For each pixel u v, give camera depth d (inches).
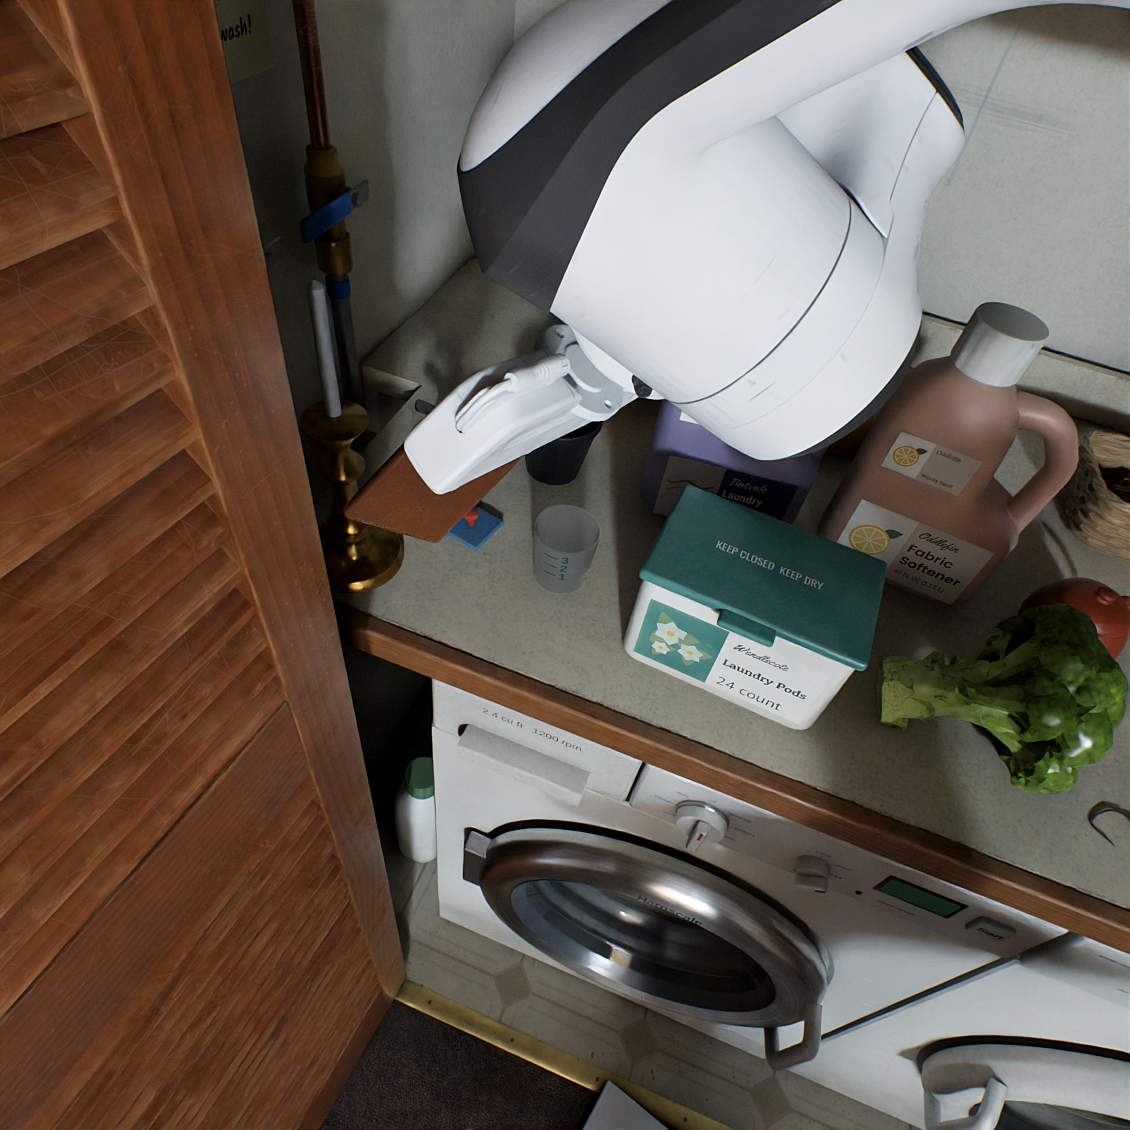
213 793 16.48
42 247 8.35
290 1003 28.33
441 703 28.16
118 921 15.15
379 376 34.20
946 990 31.01
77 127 8.45
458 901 46.61
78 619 11.37
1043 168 33.95
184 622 13.31
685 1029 49.15
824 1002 36.77
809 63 6.15
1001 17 30.90
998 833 22.88
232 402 11.95
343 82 26.21
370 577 25.49
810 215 9.12
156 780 14.71
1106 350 38.33
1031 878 22.06
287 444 13.71
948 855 22.18
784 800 22.93
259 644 15.88
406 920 51.21
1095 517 31.39
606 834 32.58
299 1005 30.06
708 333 9.47
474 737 28.21
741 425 10.80
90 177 8.69
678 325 9.42
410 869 53.44
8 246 8.02
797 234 9.05
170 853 15.88
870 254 9.72
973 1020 32.06
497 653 24.74
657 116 7.26
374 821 28.11
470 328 37.19
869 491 27.09
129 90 8.40
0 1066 13.59
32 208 8.19
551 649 25.13
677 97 6.94
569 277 9.13
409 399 32.86
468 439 14.54
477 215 9.11
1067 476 24.71
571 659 24.98
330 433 21.48
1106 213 34.31
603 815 30.50
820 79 6.30
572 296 9.44
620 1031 48.58
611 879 30.46
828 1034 40.77
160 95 8.75
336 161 24.66
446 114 33.85
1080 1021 28.64
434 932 50.95
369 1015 42.52
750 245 8.86
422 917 51.47
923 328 38.79
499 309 38.71
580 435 28.88
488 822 35.46
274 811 19.74
